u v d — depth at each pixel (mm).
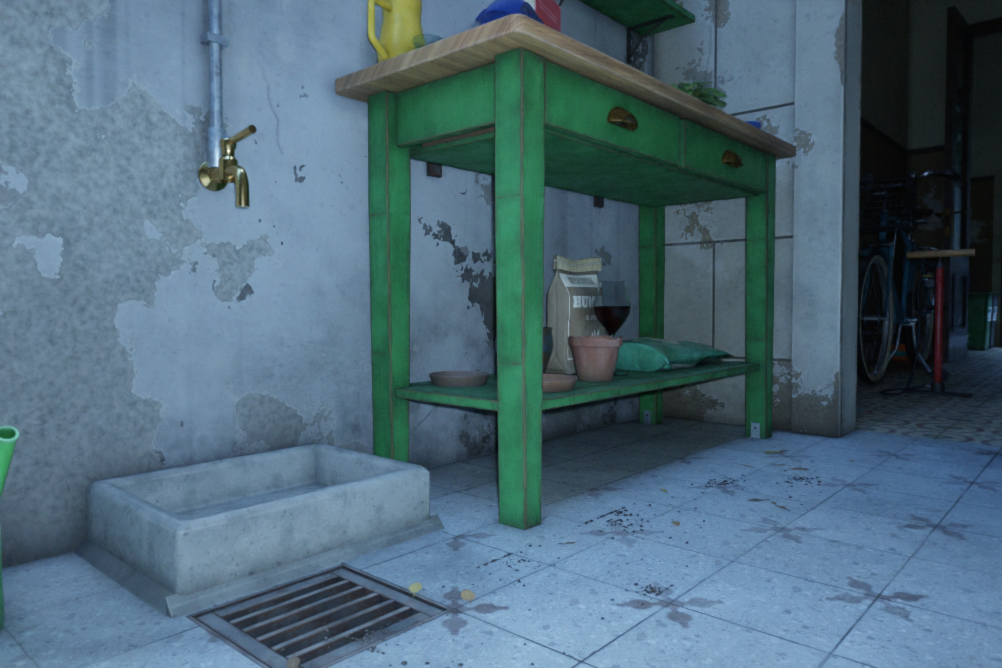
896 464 1707
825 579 994
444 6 1686
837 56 2016
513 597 934
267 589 961
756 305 2034
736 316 2254
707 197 2048
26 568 1039
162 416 1208
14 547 1049
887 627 846
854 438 2039
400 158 1447
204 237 1257
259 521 974
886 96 4802
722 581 987
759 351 2033
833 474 1607
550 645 802
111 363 1145
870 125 4494
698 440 2011
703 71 2309
